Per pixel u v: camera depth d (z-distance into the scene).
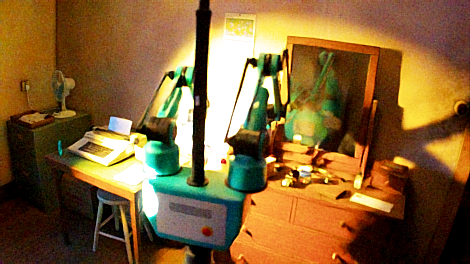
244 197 1.311
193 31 2.347
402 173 1.804
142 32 2.539
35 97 2.952
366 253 1.703
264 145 1.332
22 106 2.838
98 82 2.880
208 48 1.215
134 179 1.941
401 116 1.895
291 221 1.851
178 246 2.523
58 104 3.219
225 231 1.337
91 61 2.859
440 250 1.946
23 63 2.752
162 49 2.497
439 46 1.698
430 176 1.897
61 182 2.783
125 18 2.578
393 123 1.926
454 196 1.836
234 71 2.291
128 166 2.106
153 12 2.450
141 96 2.699
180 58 2.449
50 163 2.124
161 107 1.463
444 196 1.882
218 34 2.271
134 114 2.781
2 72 2.571
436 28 1.680
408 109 1.867
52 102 3.147
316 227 1.794
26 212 2.683
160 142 1.389
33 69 2.866
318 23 1.970
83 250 2.345
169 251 2.457
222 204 1.303
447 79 1.723
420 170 1.917
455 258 2.413
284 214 1.859
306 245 1.849
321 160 2.096
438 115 1.795
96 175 1.956
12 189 2.848
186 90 2.496
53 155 2.161
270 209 1.890
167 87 2.564
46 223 2.585
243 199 1.297
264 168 1.344
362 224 1.674
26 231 2.436
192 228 1.369
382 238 1.644
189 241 1.395
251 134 1.310
